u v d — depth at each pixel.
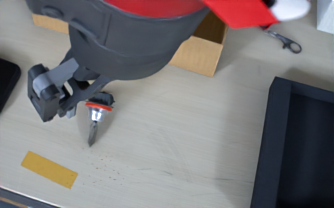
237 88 0.573
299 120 0.553
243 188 0.512
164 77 0.569
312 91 0.559
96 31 0.249
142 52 0.261
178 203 0.497
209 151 0.529
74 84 0.360
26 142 0.511
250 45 0.606
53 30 0.586
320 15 0.624
